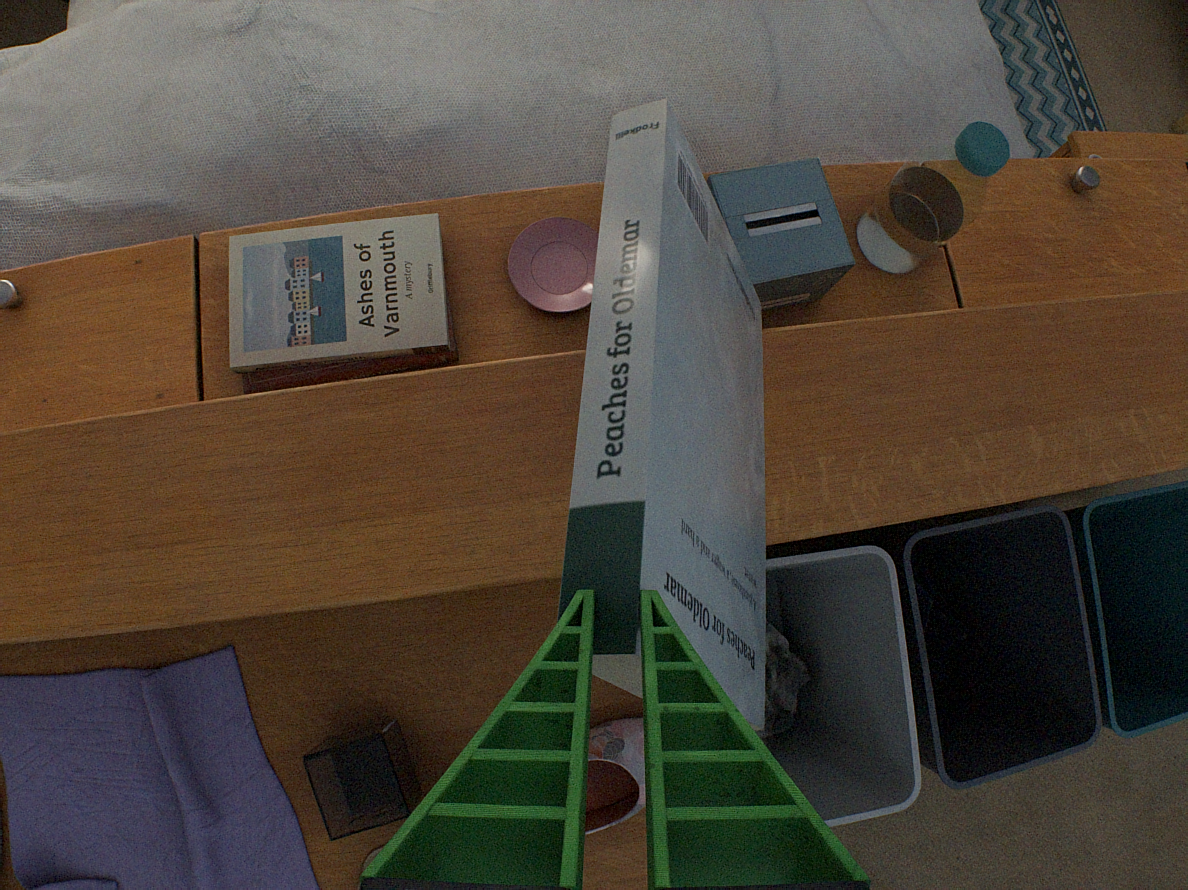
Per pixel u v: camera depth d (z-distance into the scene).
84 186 0.814
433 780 0.732
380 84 0.875
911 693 1.082
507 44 0.942
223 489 0.524
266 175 0.846
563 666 0.160
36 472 0.516
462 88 0.894
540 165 0.914
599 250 0.252
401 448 0.538
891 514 0.556
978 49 0.996
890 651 1.121
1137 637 1.367
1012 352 0.584
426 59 0.917
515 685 0.153
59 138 0.830
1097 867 1.539
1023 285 0.805
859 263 0.793
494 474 0.540
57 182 0.817
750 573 0.291
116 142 0.826
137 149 0.825
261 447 0.531
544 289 0.757
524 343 0.753
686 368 0.249
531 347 0.752
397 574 0.524
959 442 0.569
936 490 0.561
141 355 0.724
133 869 0.691
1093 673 1.105
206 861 0.681
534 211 0.776
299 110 0.843
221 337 0.732
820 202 0.696
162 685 0.712
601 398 0.223
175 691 0.722
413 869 0.118
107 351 0.722
